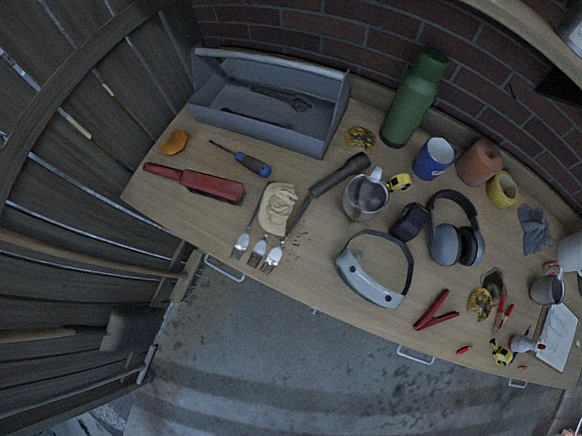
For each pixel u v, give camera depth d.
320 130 0.593
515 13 0.109
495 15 0.124
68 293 0.519
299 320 1.294
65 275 0.498
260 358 1.232
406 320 0.454
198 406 1.132
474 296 0.450
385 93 0.554
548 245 0.474
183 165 0.581
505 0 0.126
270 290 1.349
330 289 0.481
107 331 0.660
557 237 0.483
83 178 0.479
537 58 0.230
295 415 1.118
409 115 0.449
